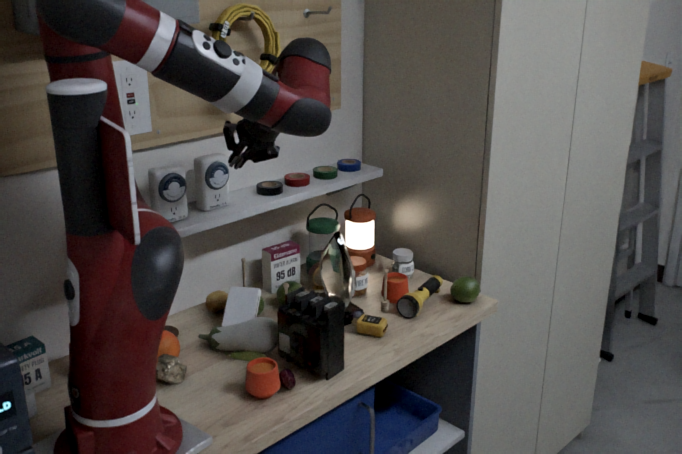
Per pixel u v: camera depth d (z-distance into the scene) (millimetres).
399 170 1930
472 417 1897
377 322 1577
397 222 1982
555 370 2293
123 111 1442
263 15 1574
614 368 3117
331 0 1773
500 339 1974
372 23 1875
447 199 1835
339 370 1443
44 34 1139
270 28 1588
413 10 1770
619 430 2712
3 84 1270
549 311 2154
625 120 2210
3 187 1332
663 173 3724
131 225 983
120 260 1087
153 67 1052
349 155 1983
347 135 1958
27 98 1306
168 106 1518
